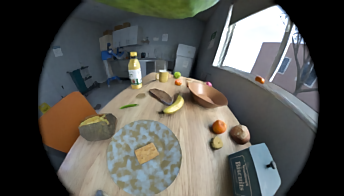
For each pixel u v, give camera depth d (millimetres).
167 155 134
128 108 237
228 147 170
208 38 1044
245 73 444
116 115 193
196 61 2004
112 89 1480
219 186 73
